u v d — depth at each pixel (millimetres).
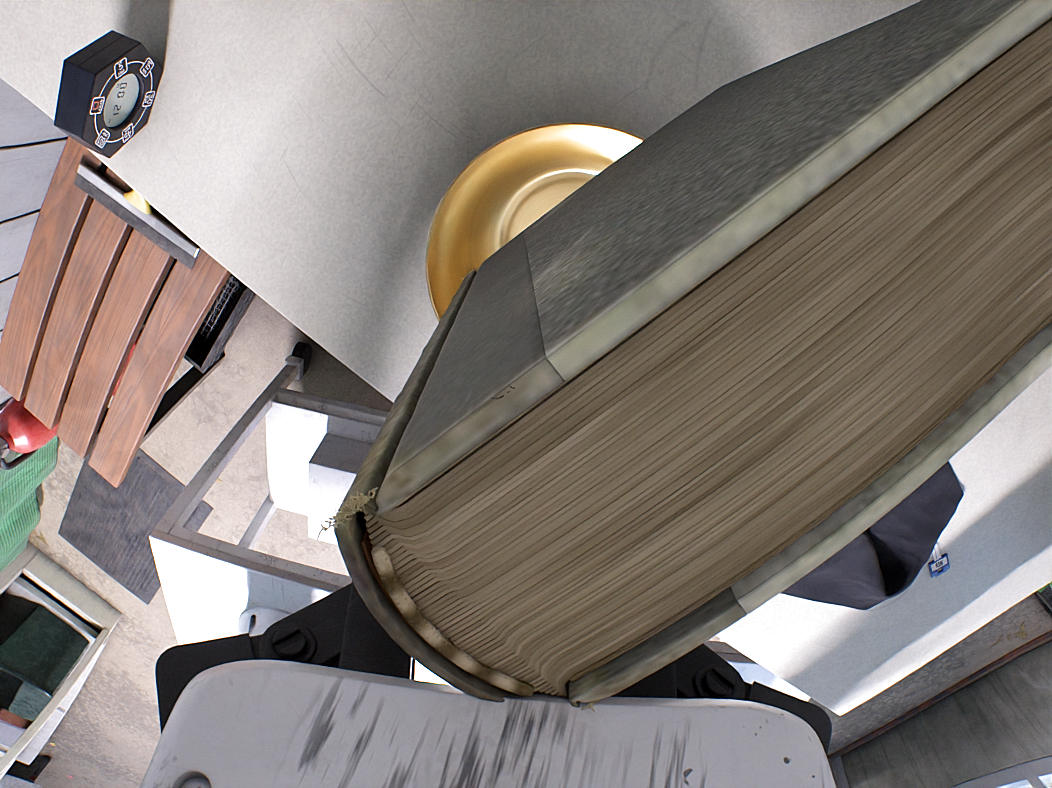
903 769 1801
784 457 70
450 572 74
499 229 425
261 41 369
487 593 75
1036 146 58
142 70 351
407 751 69
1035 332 66
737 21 347
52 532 1723
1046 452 482
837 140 56
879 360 67
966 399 68
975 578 565
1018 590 574
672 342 66
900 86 56
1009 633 1673
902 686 1814
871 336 66
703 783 69
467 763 69
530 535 73
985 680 1773
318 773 65
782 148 69
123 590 1816
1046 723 1562
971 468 495
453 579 74
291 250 443
